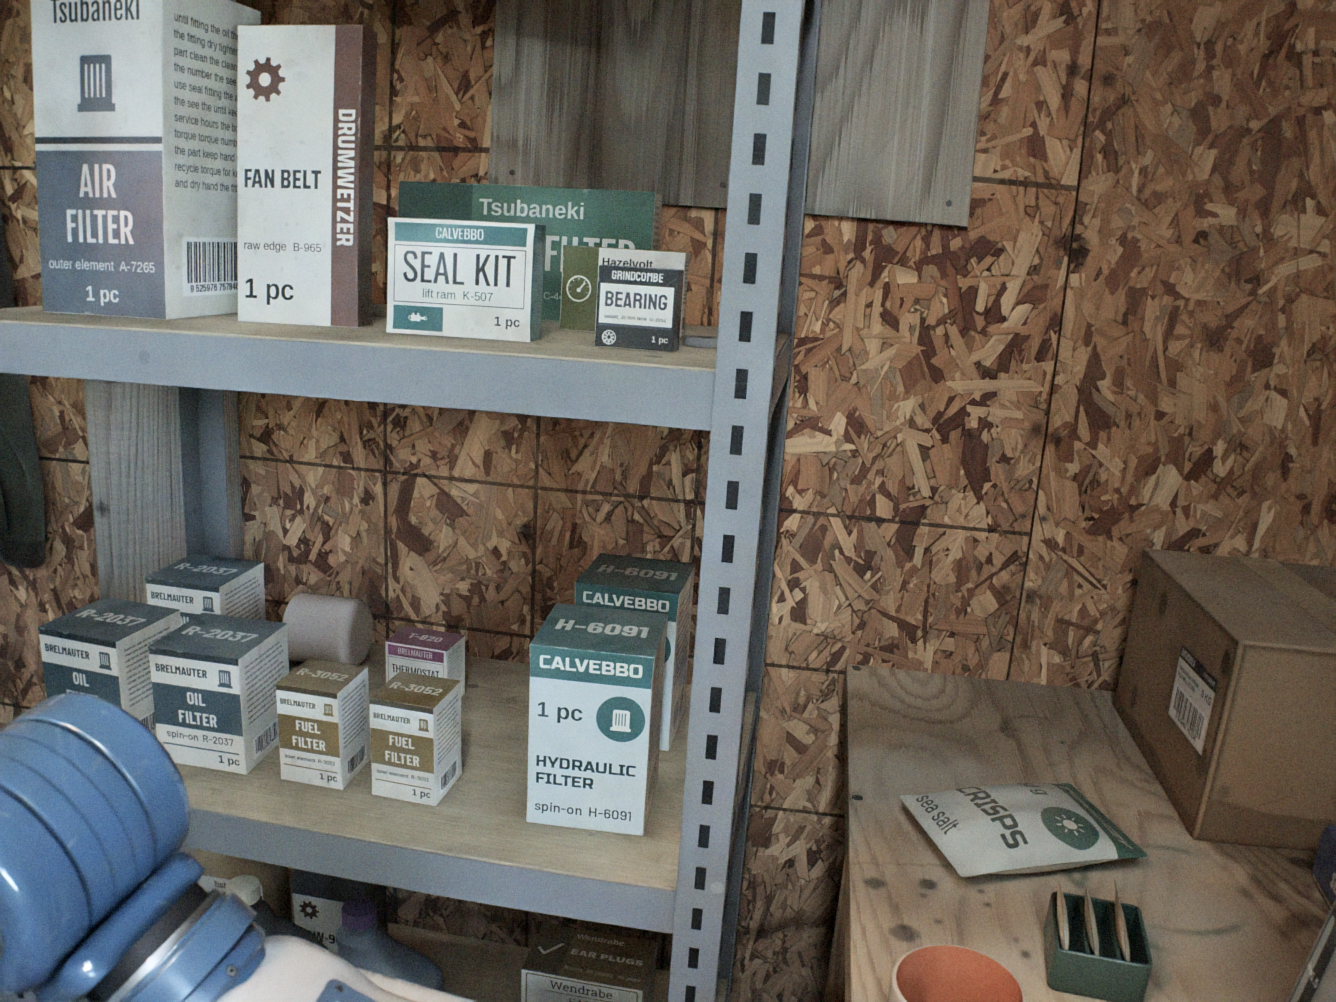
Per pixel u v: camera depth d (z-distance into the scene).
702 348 0.812
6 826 0.295
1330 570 1.083
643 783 0.832
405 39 1.165
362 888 1.126
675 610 0.959
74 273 0.815
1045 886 0.814
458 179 1.196
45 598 1.429
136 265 0.801
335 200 0.790
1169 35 1.043
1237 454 1.137
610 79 1.131
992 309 1.142
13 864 0.290
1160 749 1.004
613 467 1.252
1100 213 1.099
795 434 1.210
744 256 0.651
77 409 1.346
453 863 0.797
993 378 1.160
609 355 0.715
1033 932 0.754
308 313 0.814
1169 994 0.687
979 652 1.239
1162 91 1.058
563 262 0.886
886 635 1.252
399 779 0.864
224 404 1.271
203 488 1.193
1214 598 0.956
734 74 1.111
